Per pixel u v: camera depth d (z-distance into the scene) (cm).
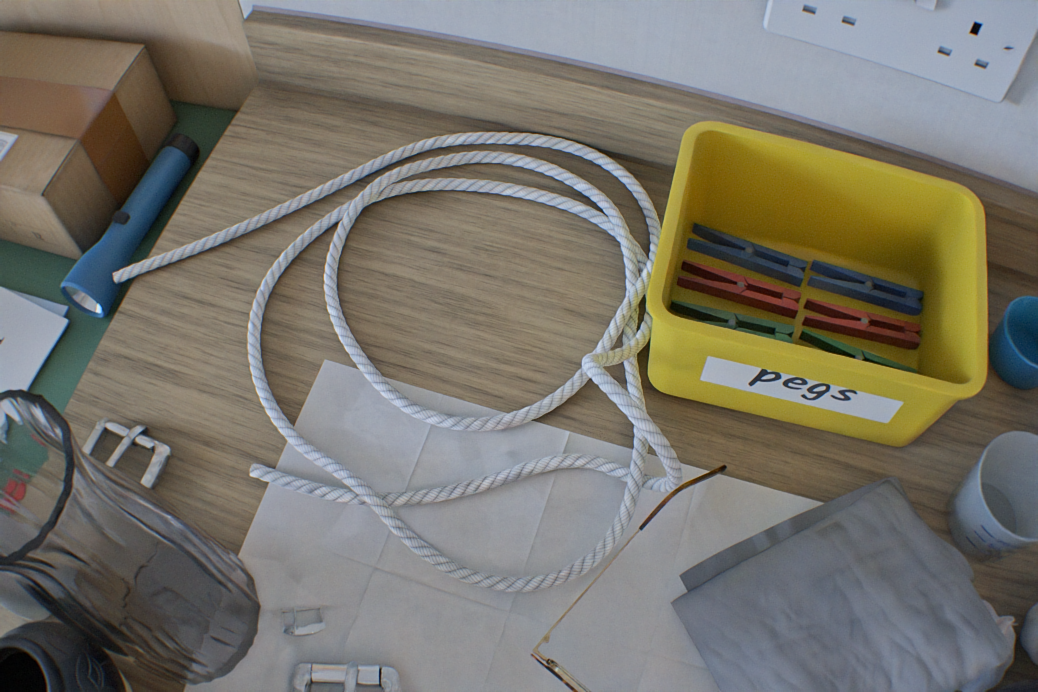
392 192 57.0
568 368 51.7
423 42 56.0
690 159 47.4
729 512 47.6
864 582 41.8
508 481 48.0
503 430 49.9
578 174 58.2
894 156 51.4
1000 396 50.5
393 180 56.7
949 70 44.1
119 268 59.8
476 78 56.4
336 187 57.3
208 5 59.4
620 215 54.8
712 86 53.0
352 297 54.0
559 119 57.5
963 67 43.5
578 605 45.4
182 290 54.5
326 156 59.3
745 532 47.0
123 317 53.7
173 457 49.3
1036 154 47.5
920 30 42.6
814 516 47.1
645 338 51.2
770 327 51.3
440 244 55.7
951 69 44.0
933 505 47.4
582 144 58.9
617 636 44.6
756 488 48.2
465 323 53.1
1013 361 48.7
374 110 61.2
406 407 49.9
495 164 58.7
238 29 61.0
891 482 46.3
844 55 47.2
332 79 60.5
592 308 53.5
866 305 53.0
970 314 43.7
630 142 57.3
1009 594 44.8
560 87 54.8
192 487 48.4
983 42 41.5
